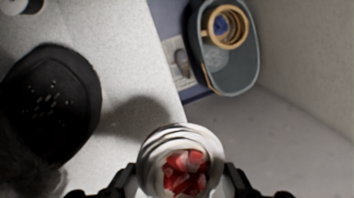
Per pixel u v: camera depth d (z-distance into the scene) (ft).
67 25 0.496
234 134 2.321
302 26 1.683
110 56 0.564
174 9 2.949
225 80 3.162
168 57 3.239
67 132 0.474
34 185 0.374
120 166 0.729
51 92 0.418
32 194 0.380
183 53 3.120
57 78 0.415
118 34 0.544
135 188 0.418
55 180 0.458
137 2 0.519
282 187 1.426
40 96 0.412
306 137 1.806
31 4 0.366
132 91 0.622
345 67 1.311
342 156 1.371
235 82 3.020
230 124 2.529
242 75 3.028
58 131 0.460
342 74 1.374
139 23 0.545
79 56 0.451
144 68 0.602
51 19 0.475
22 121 0.411
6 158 0.365
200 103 3.322
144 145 0.390
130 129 0.674
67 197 0.282
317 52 1.617
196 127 0.416
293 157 1.660
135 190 0.416
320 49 1.559
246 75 2.947
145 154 0.378
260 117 2.434
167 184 0.365
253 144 2.049
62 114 0.446
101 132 0.654
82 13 0.494
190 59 3.342
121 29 0.540
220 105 3.052
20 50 0.481
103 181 0.743
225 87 2.948
